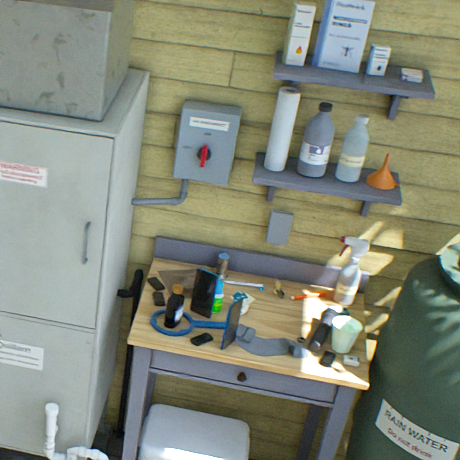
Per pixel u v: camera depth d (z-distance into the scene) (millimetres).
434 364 2480
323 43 2553
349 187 2700
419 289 2544
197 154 2847
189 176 2905
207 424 3229
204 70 2792
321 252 3024
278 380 2733
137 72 2796
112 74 2481
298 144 2846
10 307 2794
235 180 2962
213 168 2870
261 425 3482
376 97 2703
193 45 2756
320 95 2740
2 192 2578
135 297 3255
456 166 2758
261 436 3505
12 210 2602
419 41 2593
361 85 2497
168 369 2819
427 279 2552
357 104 2726
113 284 2910
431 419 2535
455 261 2542
